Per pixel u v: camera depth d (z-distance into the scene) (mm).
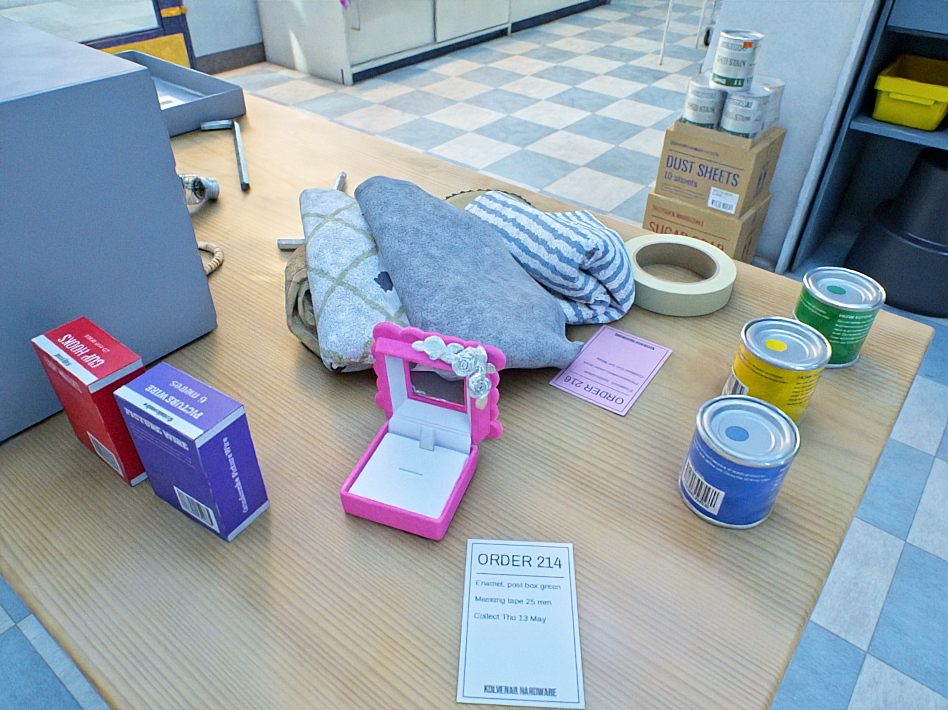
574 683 354
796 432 417
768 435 424
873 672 1161
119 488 451
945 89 1756
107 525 428
